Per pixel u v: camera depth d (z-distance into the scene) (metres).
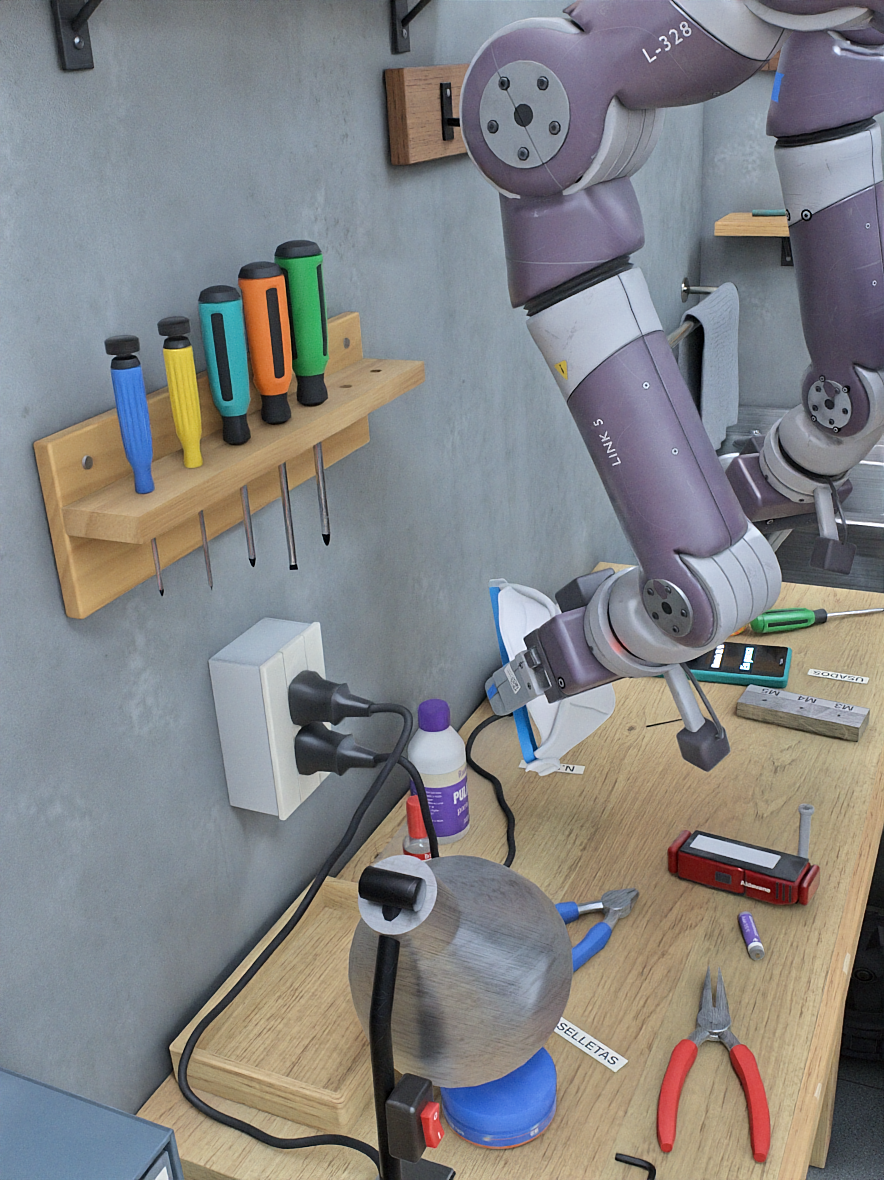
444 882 0.691
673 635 0.700
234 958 0.876
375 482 0.991
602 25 0.586
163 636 0.756
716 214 1.868
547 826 1.051
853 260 0.819
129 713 0.734
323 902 0.956
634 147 0.639
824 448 0.897
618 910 0.928
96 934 0.729
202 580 0.787
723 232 1.768
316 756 0.827
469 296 1.117
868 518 1.608
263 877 0.901
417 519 1.072
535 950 0.703
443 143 0.986
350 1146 0.719
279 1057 0.813
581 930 0.924
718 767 1.120
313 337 0.774
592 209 0.633
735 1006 0.840
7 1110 0.576
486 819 1.066
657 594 0.695
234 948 0.875
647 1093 0.774
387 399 0.853
